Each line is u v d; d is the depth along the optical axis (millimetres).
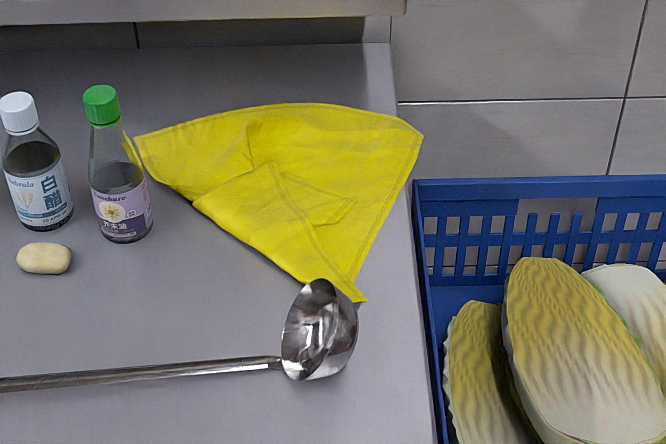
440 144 1287
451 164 1312
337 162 1001
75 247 918
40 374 786
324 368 763
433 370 1012
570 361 1066
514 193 1216
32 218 916
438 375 993
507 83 1223
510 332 1096
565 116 1260
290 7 912
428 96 1234
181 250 914
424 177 1326
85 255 911
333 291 809
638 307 1180
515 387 1070
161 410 784
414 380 803
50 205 910
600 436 976
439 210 1243
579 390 1029
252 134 1011
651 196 1233
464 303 1318
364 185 975
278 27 1160
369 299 868
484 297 1325
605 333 1114
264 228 912
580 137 1285
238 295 873
